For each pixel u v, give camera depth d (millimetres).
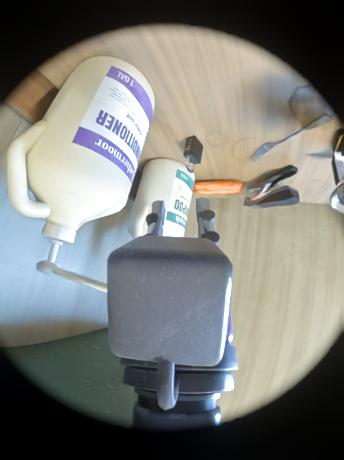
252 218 1248
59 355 316
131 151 246
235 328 1088
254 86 233
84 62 228
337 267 948
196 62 220
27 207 192
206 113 305
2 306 273
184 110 309
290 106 245
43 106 283
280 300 1034
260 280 1114
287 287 1039
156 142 414
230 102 271
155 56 222
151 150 448
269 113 270
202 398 74
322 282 964
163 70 242
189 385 71
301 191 462
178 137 382
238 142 355
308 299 971
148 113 275
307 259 1036
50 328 363
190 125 341
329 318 887
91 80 211
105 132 210
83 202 219
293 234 1110
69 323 409
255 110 273
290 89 218
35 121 277
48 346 335
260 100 253
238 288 1153
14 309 293
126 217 571
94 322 486
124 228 568
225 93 258
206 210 168
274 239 1150
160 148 433
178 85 263
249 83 231
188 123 337
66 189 201
